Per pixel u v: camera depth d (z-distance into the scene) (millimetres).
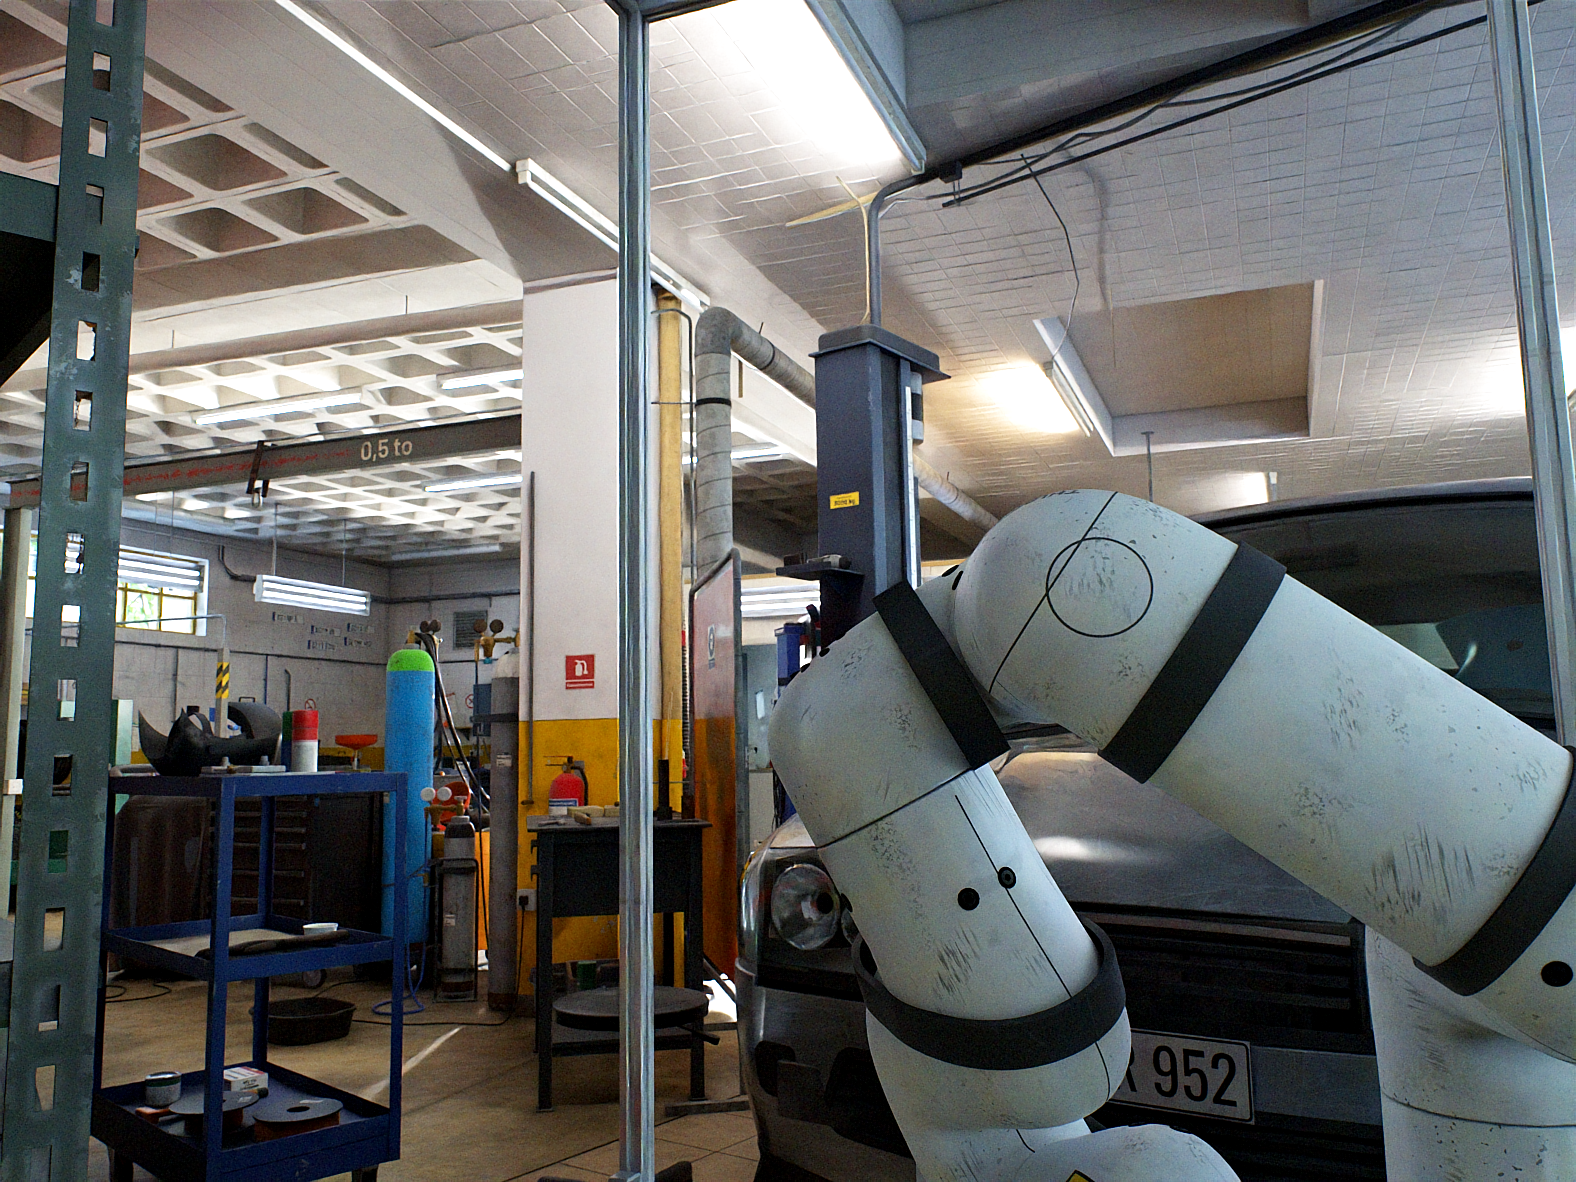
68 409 661
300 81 3946
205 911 6220
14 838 9408
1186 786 393
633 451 1017
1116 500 411
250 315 7246
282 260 6457
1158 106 4119
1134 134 4449
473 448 6375
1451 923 375
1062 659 397
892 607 507
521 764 5382
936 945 476
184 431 9904
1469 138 4524
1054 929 481
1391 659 388
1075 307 6196
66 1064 629
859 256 5506
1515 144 804
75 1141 628
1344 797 377
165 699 13462
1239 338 7665
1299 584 400
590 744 5272
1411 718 379
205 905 6224
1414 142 4547
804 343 6669
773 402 7677
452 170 4563
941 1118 515
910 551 4586
